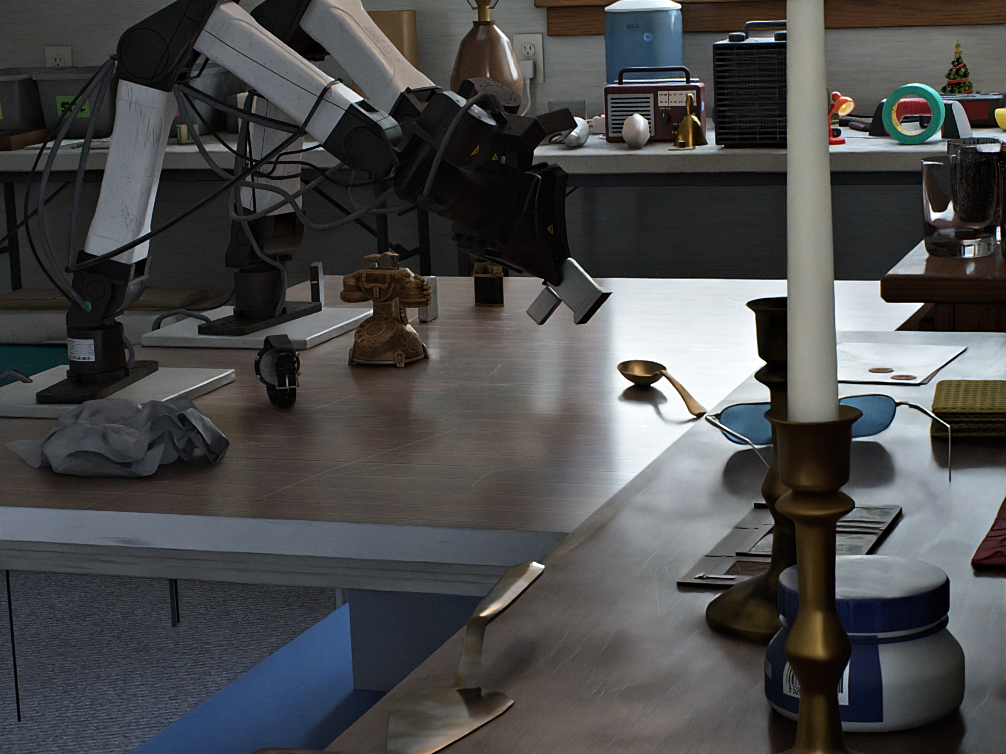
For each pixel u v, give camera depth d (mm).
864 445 1624
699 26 5495
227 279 5986
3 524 2254
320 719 3100
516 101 2804
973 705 1097
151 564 2227
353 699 3173
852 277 5508
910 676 1059
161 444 2331
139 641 4268
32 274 6150
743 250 5574
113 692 3990
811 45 919
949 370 1865
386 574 2150
